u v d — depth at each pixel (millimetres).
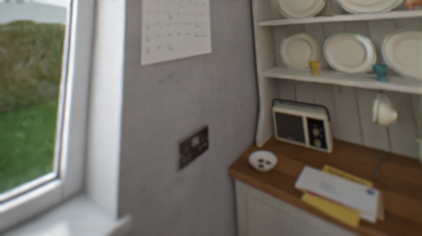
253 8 1113
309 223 669
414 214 598
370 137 930
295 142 953
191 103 736
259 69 1061
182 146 675
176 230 633
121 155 540
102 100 610
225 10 970
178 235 636
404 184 712
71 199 590
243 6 1104
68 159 602
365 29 970
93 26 692
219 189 790
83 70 654
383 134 906
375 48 943
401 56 873
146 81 615
